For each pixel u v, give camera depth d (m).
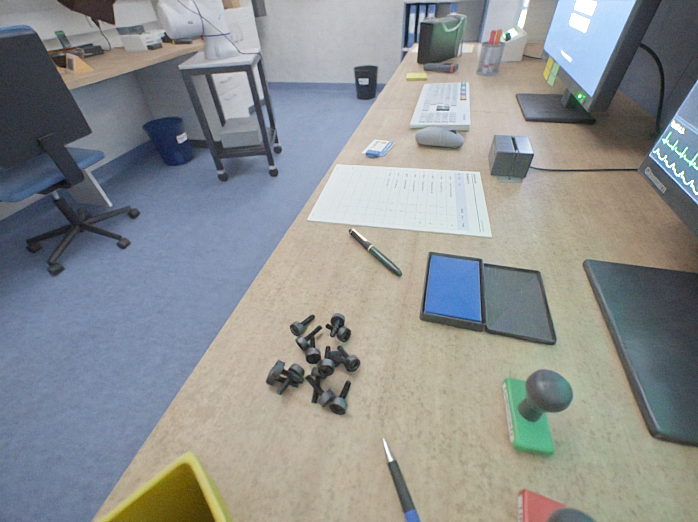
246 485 0.249
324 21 3.349
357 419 0.282
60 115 1.323
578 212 0.498
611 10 0.576
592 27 0.645
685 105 0.365
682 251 0.421
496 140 0.595
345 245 0.465
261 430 0.279
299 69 3.749
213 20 1.702
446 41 1.308
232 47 1.821
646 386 0.279
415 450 0.261
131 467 0.263
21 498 0.873
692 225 0.331
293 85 3.893
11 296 1.467
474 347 0.330
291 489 0.246
